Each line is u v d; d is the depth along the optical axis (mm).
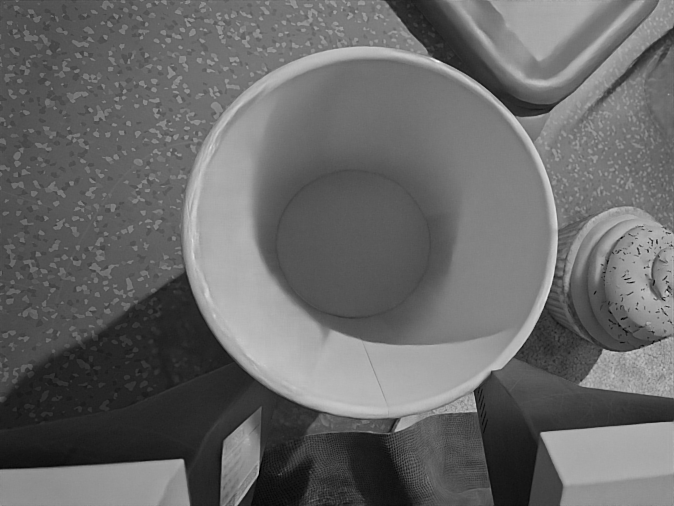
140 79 153
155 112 155
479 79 202
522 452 81
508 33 199
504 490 92
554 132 220
